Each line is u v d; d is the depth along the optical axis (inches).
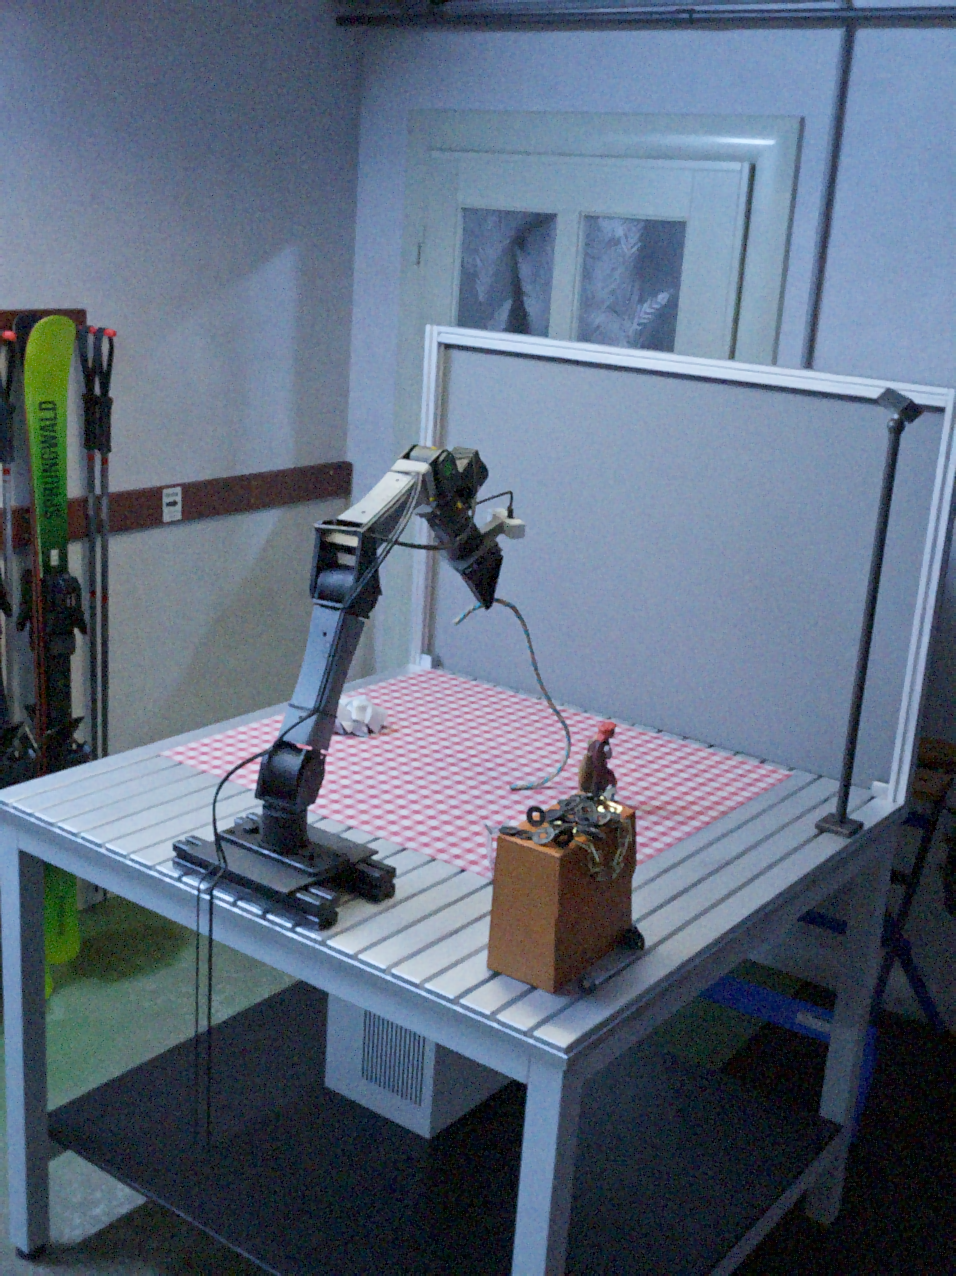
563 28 141.43
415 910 79.97
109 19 129.69
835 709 102.43
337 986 76.66
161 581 148.93
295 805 79.84
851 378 96.12
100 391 132.22
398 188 156.39
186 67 137.59
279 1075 106.96
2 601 122.50
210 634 156.17
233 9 140.60
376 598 82.38
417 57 151.88
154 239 138.90
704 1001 139.85
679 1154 100.92
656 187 137.27
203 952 142.72
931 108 122.78
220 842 78.25
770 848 91.13
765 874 87.38
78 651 142.21
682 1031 134.37
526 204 145.86
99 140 131.56
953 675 130.72
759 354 134.92
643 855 88.81
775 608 103.72
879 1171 115.78
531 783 97.89
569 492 112.16
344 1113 102.99
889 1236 108.29
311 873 78.78
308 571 166.59
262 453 156.62
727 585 105.63
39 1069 96.98
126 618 146.23
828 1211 107.66
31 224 127.79
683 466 105.96
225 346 149.07
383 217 158.27
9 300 127.65
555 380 111.04
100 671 144.99
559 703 115.81
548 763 102.80
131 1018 130.50
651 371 106.07
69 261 131.76
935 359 126.46
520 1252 72.41
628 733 109.94
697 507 105.90
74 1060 123.65
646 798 97.69
